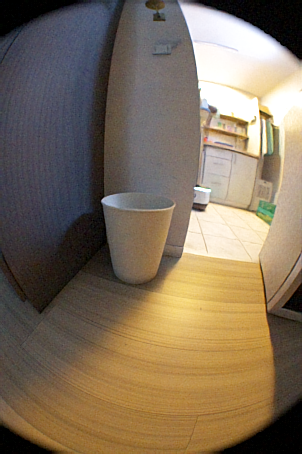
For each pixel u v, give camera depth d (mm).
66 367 186
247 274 494
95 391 144
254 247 713
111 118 456
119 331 308
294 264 226
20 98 123
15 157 190
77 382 156
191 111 360
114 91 388
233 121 1509
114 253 437
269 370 99
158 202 512
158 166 501
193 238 813
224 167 1561
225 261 596
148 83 340
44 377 139
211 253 660
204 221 1100
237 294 401
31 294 285
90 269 535
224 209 1567
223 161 1529
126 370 206
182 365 211
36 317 295
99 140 475
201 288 452
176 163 475
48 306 344
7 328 218
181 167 476
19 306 308
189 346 259
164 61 256
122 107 421
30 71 88
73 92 249
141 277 457
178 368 205
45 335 252
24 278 265
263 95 843
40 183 282
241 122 1414
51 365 178
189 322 330
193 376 177
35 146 230
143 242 378
